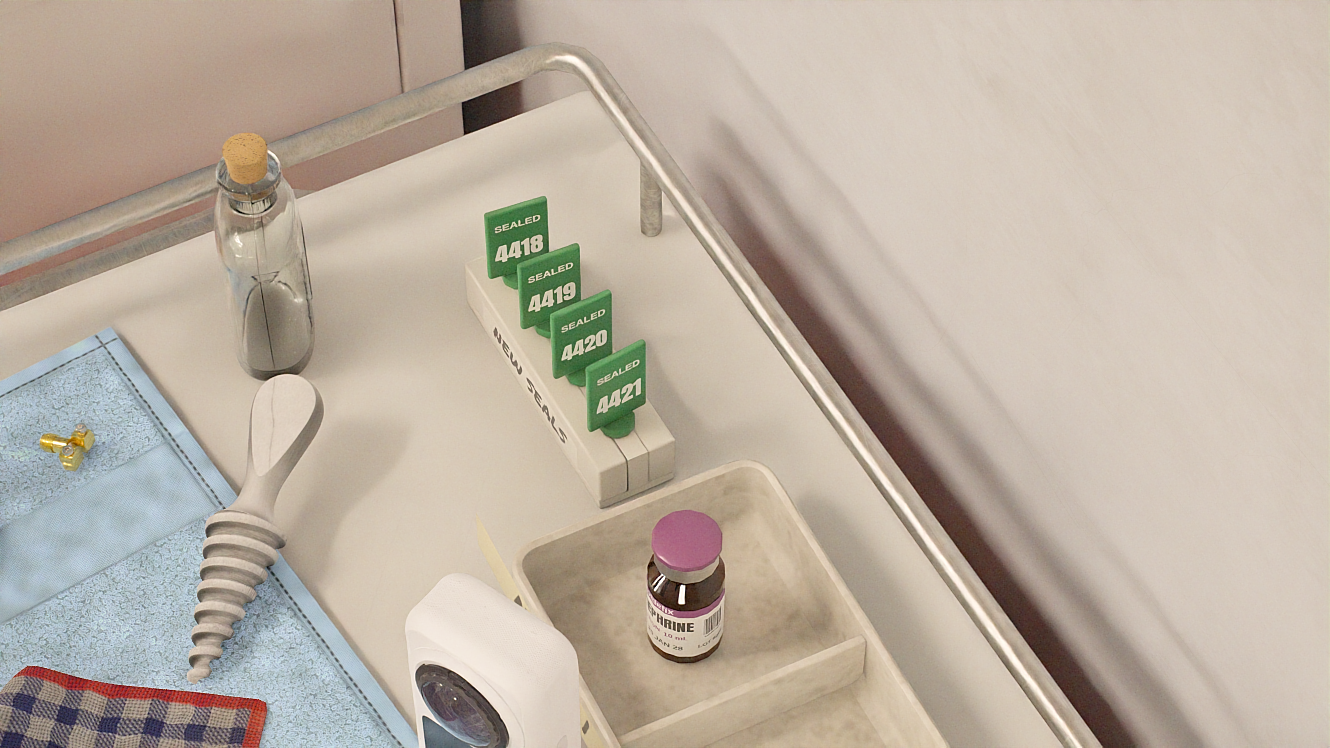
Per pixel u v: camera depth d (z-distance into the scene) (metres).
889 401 1.004
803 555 0.880
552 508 0.914
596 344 0.912
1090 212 0.809
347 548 0.904
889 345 0.984
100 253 1.064
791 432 0.934
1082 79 0.783
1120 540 0.874
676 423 0.936
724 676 0.870
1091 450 0.868
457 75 0.975
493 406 0.940
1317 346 0.723
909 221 0.928
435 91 0.970
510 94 1.280
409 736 0.855
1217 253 0.752
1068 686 0.954
